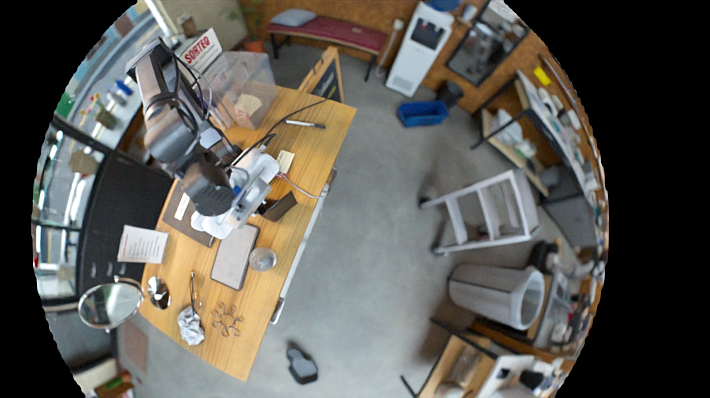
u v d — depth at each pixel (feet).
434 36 2.839
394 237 4.607
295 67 5.192
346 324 4.344
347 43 3.910
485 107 4.486
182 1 1.735
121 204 2.924
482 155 4.988
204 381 4.009
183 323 1.429
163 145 0.520
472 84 4.015
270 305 1.548
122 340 3.971
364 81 5.163
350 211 4.657
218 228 1.050
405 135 4.949
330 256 4.527
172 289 1.533
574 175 2.210
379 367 4.207
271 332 4.282
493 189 4.856
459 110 5.180
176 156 0.604
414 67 3.925
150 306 1.498
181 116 0.526
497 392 1.667
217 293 1.546
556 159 3.569
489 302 2.914
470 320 4.368
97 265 2.444
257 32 4.952
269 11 3.888
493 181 2.656
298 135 1.727
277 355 4.210
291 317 4.341
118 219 2.934
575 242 4.022
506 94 3.409
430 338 4.310
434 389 3.094
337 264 4.508
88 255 2.148
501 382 1.707
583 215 2.629
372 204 4.688
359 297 4.427
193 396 3.897
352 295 4.430
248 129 1.729
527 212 2.217
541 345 1.880
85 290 2.030
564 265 4.620
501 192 4.858
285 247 1.607
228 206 0.784
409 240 4.605
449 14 2.049
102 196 2.320
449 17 2.014
